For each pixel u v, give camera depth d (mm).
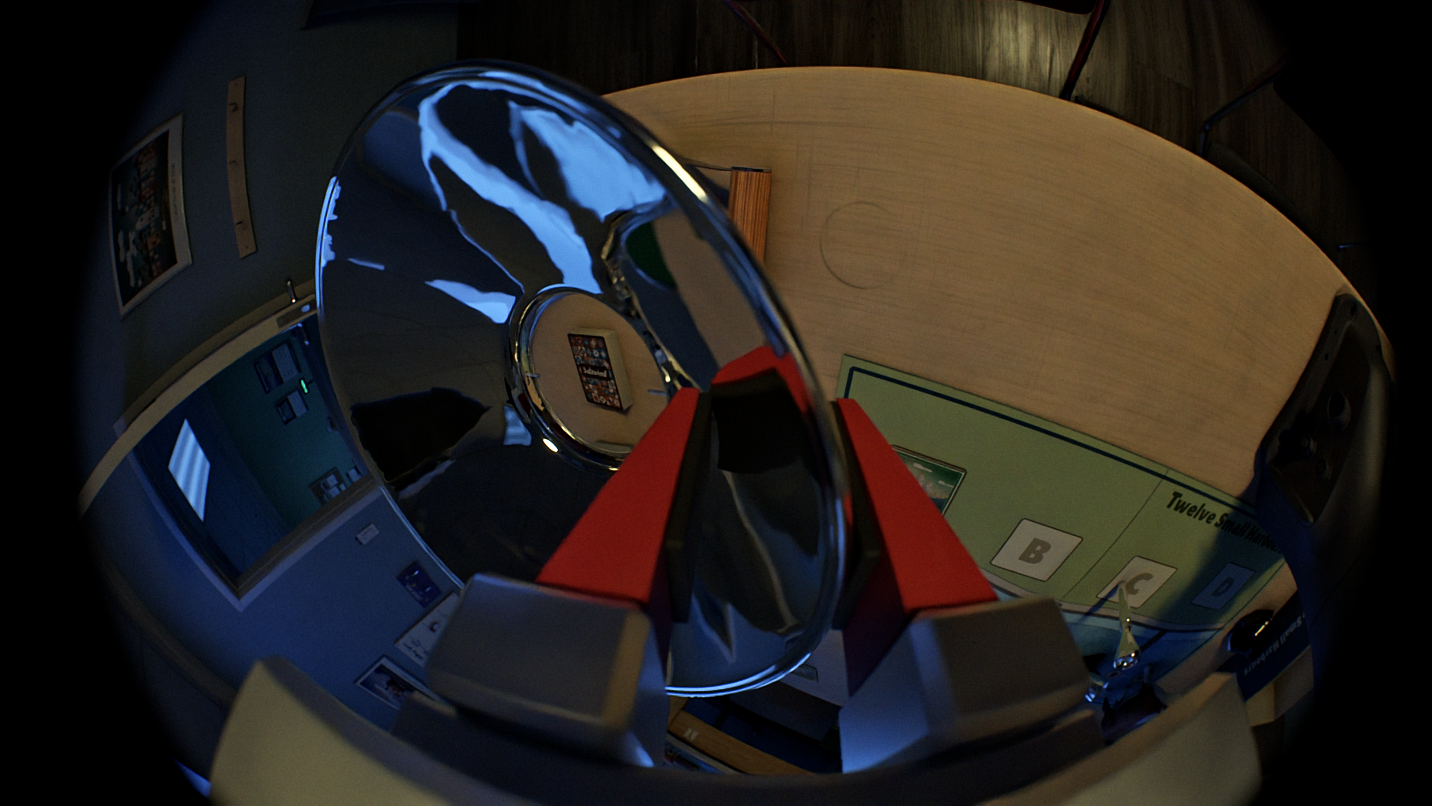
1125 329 171
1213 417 143
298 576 1028
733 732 3042
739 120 240
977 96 161
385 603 1505
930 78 169
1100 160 138
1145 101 378
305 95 620
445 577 1887
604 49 955
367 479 1465
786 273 283
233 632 591
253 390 2424
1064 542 251
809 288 280
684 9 788
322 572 1160
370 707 1308
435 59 1043
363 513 1386
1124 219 145
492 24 1062
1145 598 215
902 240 230
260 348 2442
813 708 1979
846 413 60
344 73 721
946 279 227
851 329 278
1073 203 160
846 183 230
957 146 183
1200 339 137
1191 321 138
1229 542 145
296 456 3080
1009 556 286
